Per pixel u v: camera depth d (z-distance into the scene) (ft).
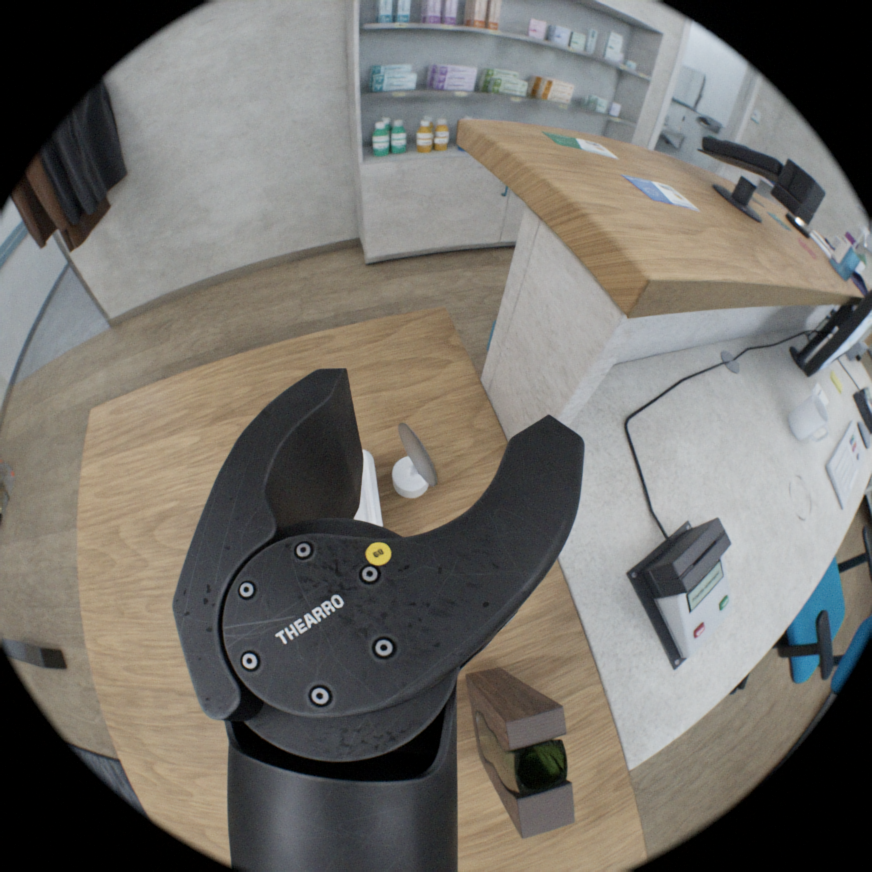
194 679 0.167
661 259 0.631
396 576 0.237
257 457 0.308
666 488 1.573
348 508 0.520
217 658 0.182
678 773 2.216
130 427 1.565
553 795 0.483
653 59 2.714
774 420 1.851
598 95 4.024
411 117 4.135
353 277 5.707
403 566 0.242
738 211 1.037
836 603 1.840
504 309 1.349
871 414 1.877
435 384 1.782
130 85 1.764
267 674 0.180
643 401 1.818
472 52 3.213
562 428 0.382
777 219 1.271
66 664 2.263
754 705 2.512
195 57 1.995
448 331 1.956
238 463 0.302
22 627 2.204
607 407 1.780
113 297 4.666
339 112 3.767
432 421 1.683
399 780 0.167
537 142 0.964
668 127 8.255
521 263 1.119
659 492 1.562
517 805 0.475
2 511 3.026
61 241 3.066
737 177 5.295
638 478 1.594
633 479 1.590
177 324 5.134
